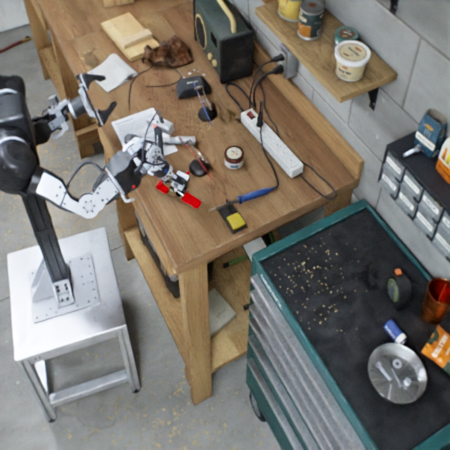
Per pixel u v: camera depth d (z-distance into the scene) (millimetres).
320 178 1846
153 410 2318
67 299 2055
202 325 1955
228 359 2228
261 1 2081
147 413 2310
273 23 1670
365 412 1387
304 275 1638
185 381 2395
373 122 1692
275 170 1870
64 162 3214
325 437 1535
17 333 1995
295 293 1600
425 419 1375
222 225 1726
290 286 1615
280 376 1725
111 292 2098
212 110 2034
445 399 1406
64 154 3255
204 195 1803
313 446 1690
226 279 2462
